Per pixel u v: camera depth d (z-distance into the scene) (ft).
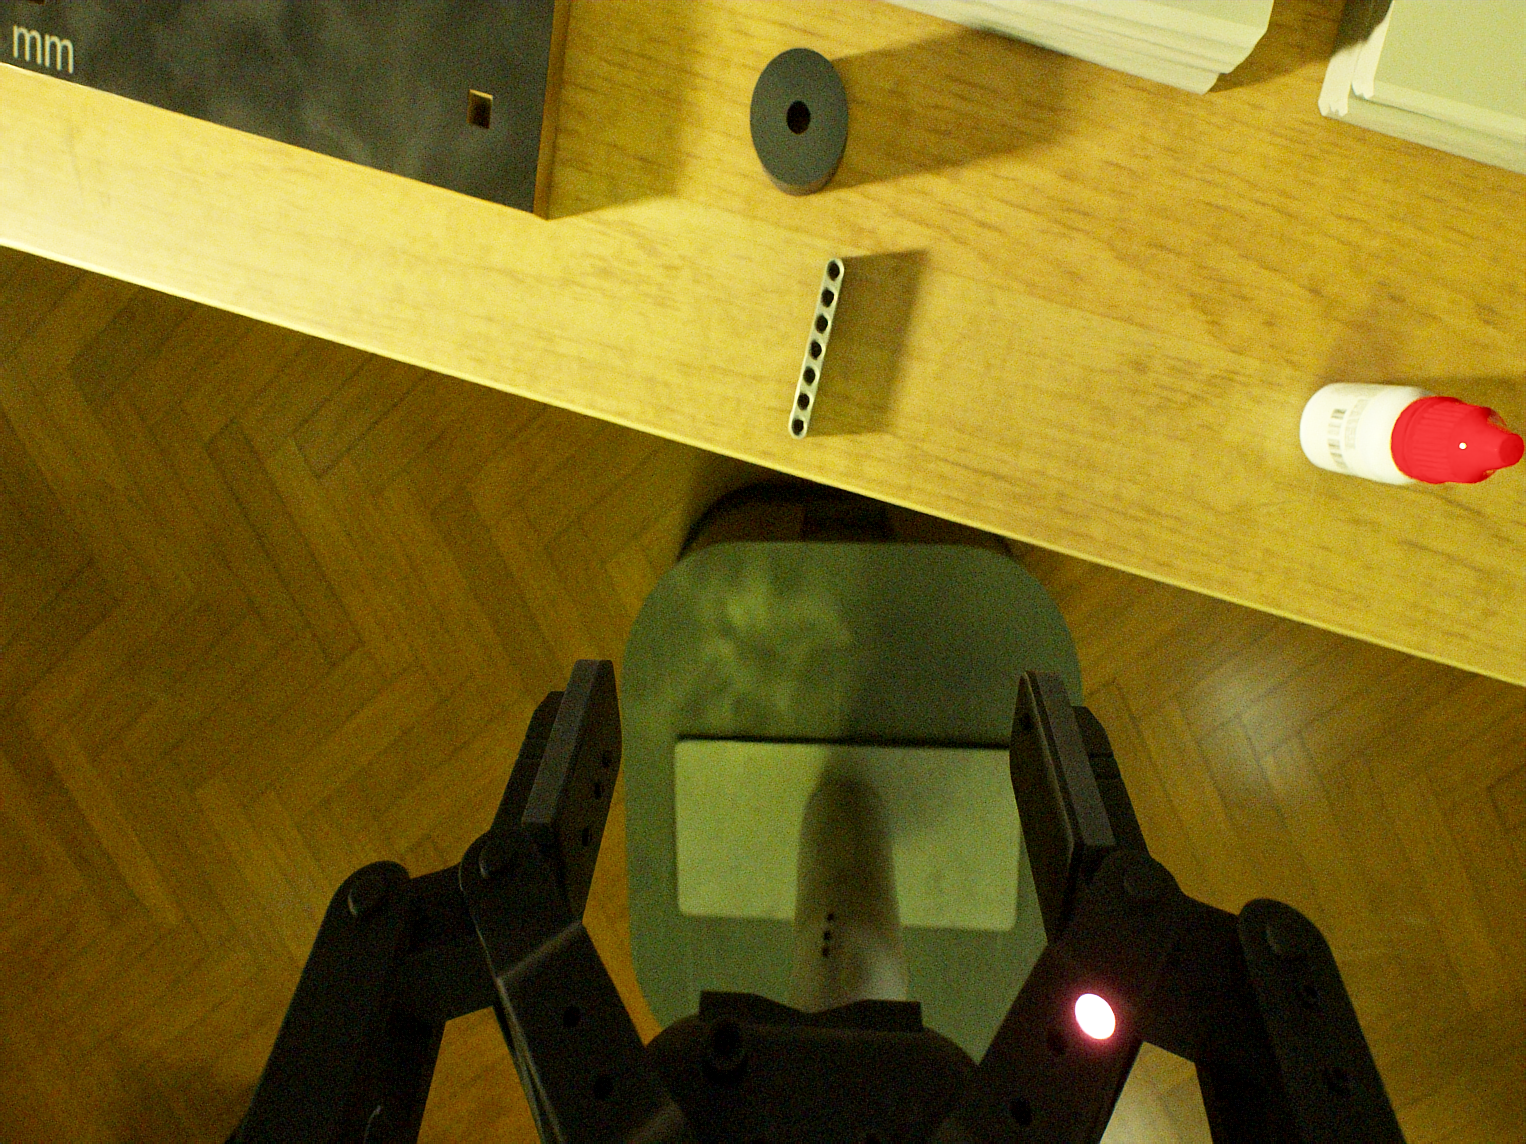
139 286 3.513
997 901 2.553
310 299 1.052
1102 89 0.931
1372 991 3.563
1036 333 0.982
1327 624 1.012
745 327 1.010
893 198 0.970
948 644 2.463
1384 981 3.551
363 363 3.484
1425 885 3.464
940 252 0.976
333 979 0.355
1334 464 0.921
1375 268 0.938
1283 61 0.911
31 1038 4.239
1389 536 0.986
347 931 0.372
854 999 1.664
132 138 1.037
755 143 0.911
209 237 1.050
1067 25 0.867
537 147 0.948
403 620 3.666
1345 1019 0.332
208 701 3.820
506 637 3.637
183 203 1.045
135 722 3.872
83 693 3.871
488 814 3.792
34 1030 4.228
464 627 3.646
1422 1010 3.558
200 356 3.542
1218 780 3.465
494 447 3.496
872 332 0.998
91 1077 4.247
